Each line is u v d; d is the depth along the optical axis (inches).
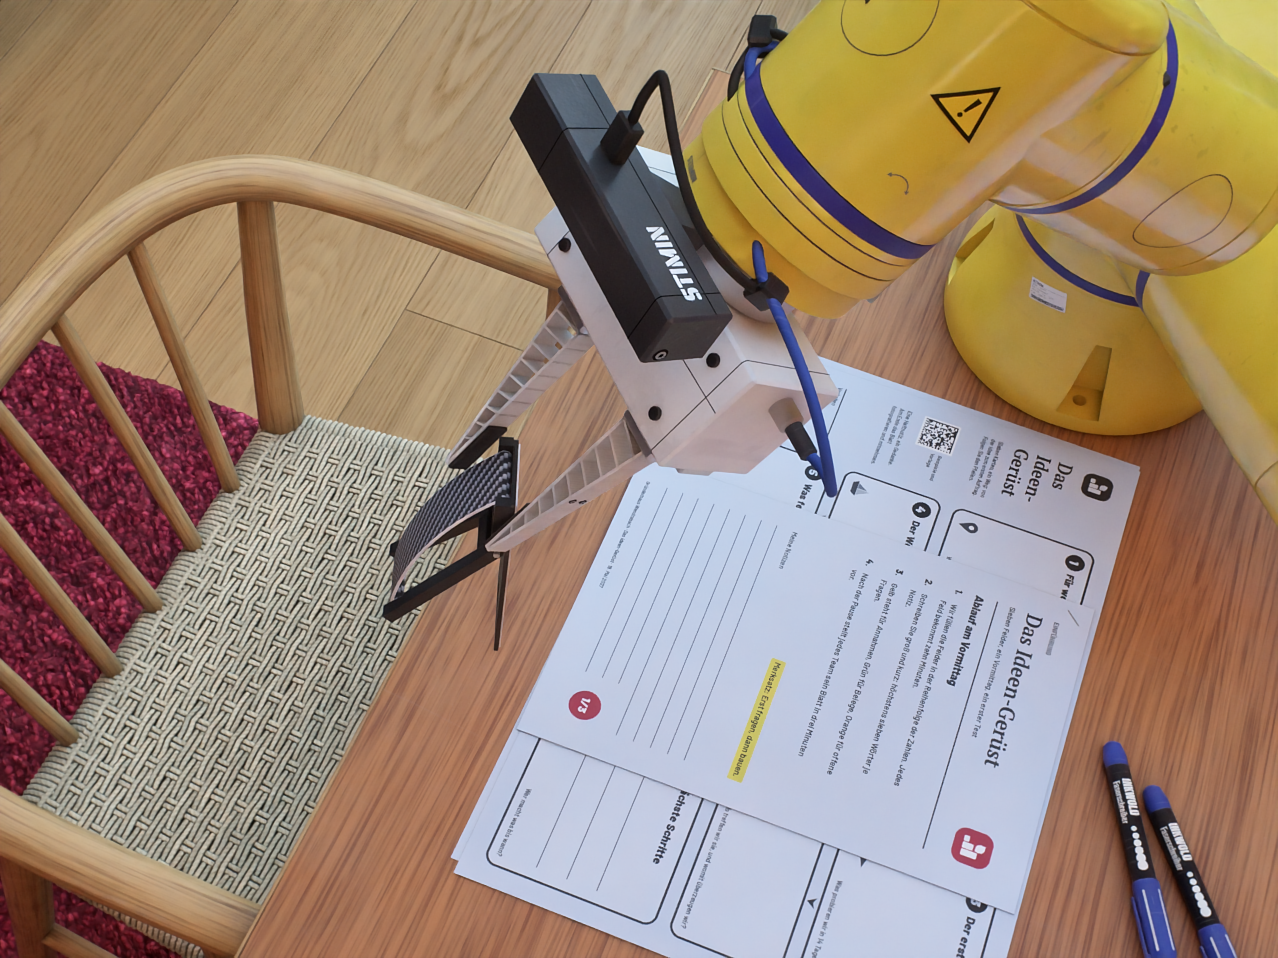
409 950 38.94
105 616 74.96
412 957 38.86
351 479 58.57
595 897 39.82
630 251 25.93
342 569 57.17
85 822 51.63
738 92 27.89
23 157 88.74
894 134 26.09
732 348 28.18
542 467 45.89
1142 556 45.75
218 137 90.39
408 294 85.90
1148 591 45.20
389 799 40.75
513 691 42.42
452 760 41.37
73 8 94.44
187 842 51.69
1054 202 28.27
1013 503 46.29
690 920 39.70
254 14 95.22
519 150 91.42
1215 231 30.21
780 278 27.73
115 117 90.60
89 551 76.59
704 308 25.83
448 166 90.49
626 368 29.53
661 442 28.97
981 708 42.99
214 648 55.02
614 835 40.63
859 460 46.67
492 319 85.46
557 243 30.66
